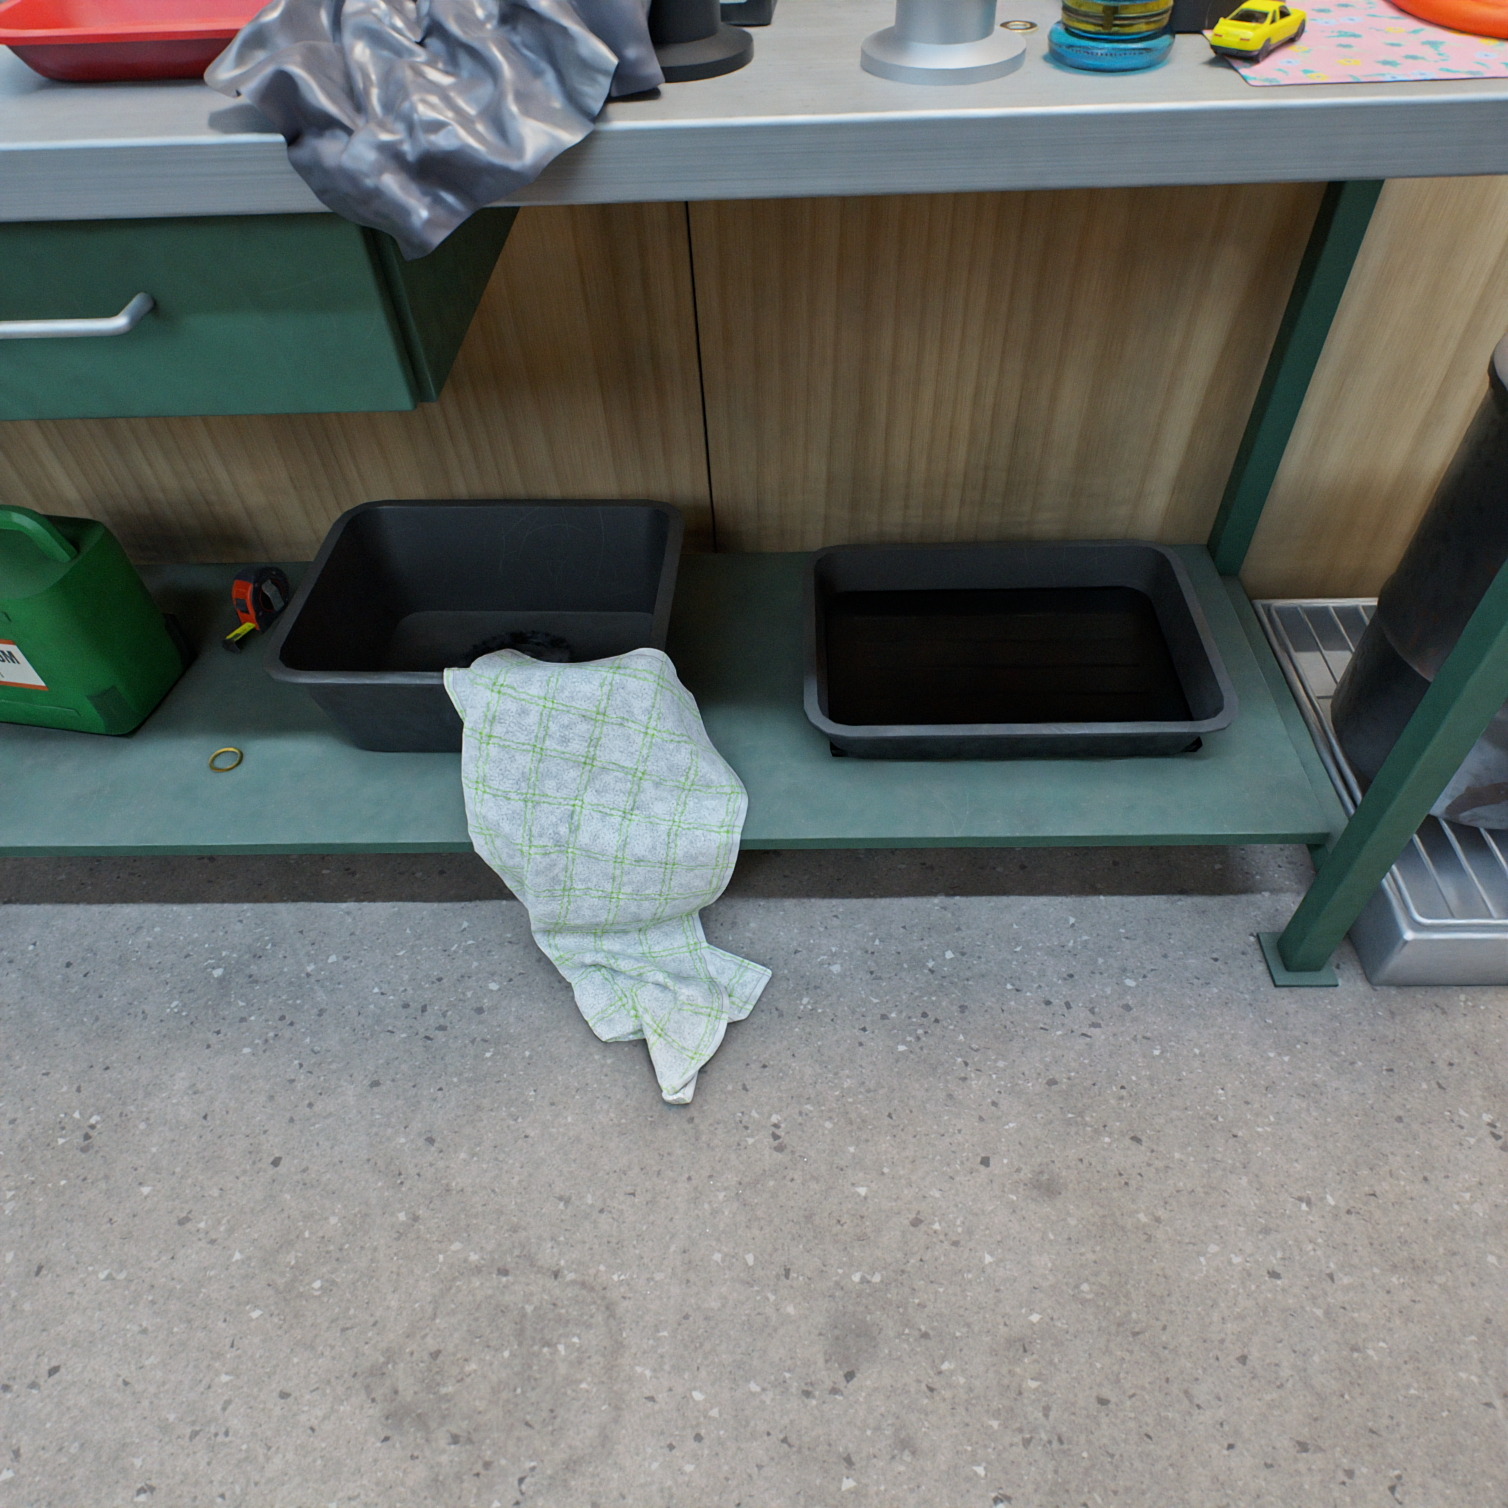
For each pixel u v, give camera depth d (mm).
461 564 1321
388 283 652
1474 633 855
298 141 537
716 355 1269
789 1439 919
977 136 541
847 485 1401
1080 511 1427
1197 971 1212
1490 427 1003
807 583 1279
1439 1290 981
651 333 1249
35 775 1205
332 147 526
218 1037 1197
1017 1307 983
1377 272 1187
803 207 1143
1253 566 1491
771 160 551
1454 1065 1126
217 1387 961
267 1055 1181
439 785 1174
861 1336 972
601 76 522
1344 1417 917
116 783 1193
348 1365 970
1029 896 1288
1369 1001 1179
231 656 1331
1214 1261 1004
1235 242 1165
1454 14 583
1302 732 1213
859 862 1331
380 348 661
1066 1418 923
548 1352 971
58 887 1347
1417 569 1124
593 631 1334
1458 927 1232
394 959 1259
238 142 548
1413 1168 1056
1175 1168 1064
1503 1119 1086
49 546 1108
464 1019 1202
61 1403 957
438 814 1146
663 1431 927
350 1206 1066
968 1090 1126
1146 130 538
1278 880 1291
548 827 1104
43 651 1137
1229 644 1284
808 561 1308
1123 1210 1038
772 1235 1034
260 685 1294
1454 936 1118
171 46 591
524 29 533
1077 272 1191
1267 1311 974
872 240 1168
